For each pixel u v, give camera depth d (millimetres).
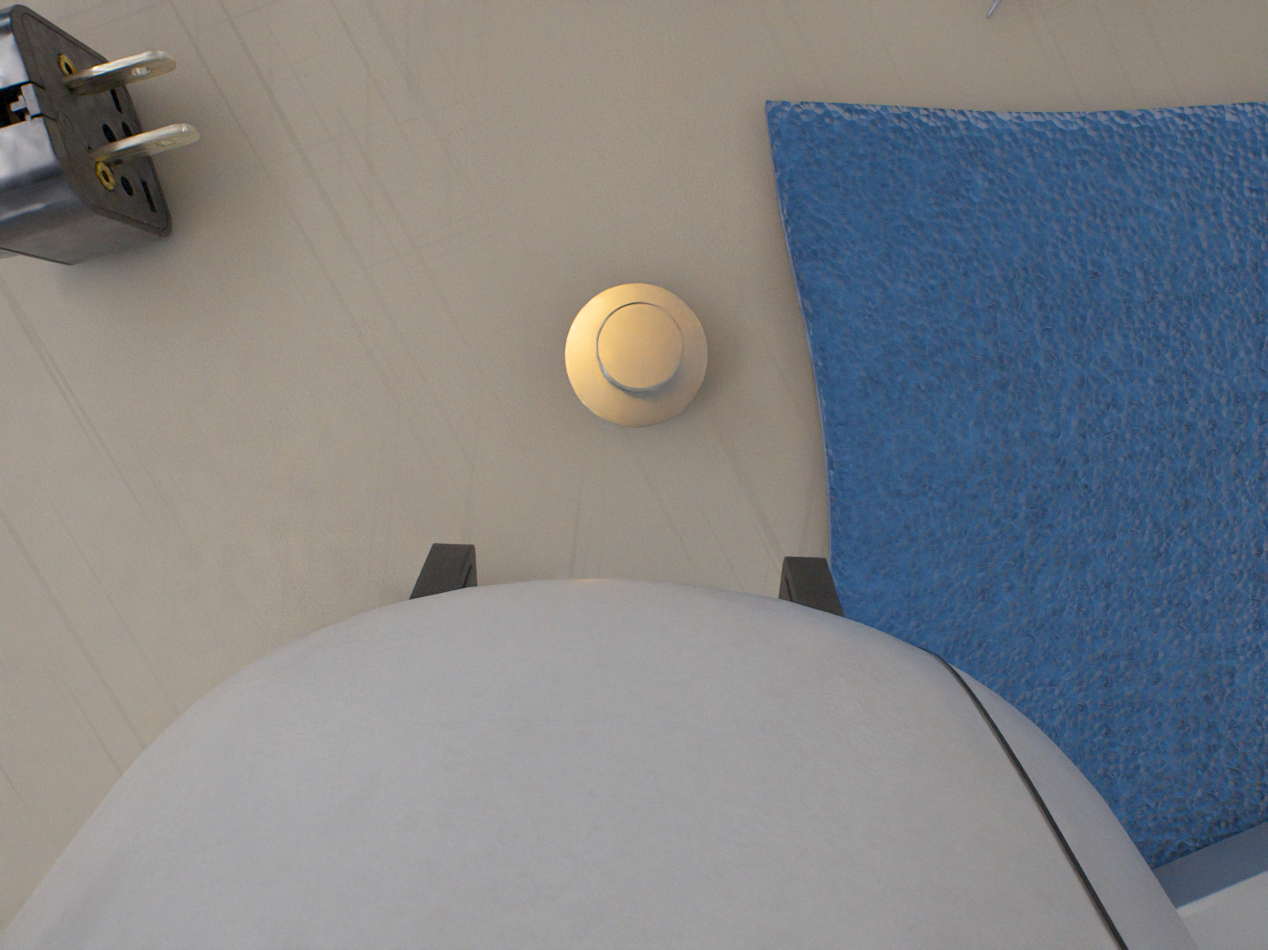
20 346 213
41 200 171
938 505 215
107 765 224
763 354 215
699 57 208
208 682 222
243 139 209
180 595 220
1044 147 206
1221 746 223
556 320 214
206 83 207
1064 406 214
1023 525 217
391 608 61
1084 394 214
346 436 216
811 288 208
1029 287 210
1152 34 209
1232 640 220
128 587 219
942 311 210
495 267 212
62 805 225
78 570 219
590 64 208
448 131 209
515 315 214
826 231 207
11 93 170
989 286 210
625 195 211
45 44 176
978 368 212
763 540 220
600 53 208
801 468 218
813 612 61
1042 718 222
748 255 213
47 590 219
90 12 205
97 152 180
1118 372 213
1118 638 220
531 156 210
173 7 205
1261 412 215
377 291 213
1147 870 53
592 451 217
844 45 208
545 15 207
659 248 212
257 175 209
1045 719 222
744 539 220
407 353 214
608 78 208
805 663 52
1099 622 220
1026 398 213
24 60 167
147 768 53
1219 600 219
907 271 209
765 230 212
